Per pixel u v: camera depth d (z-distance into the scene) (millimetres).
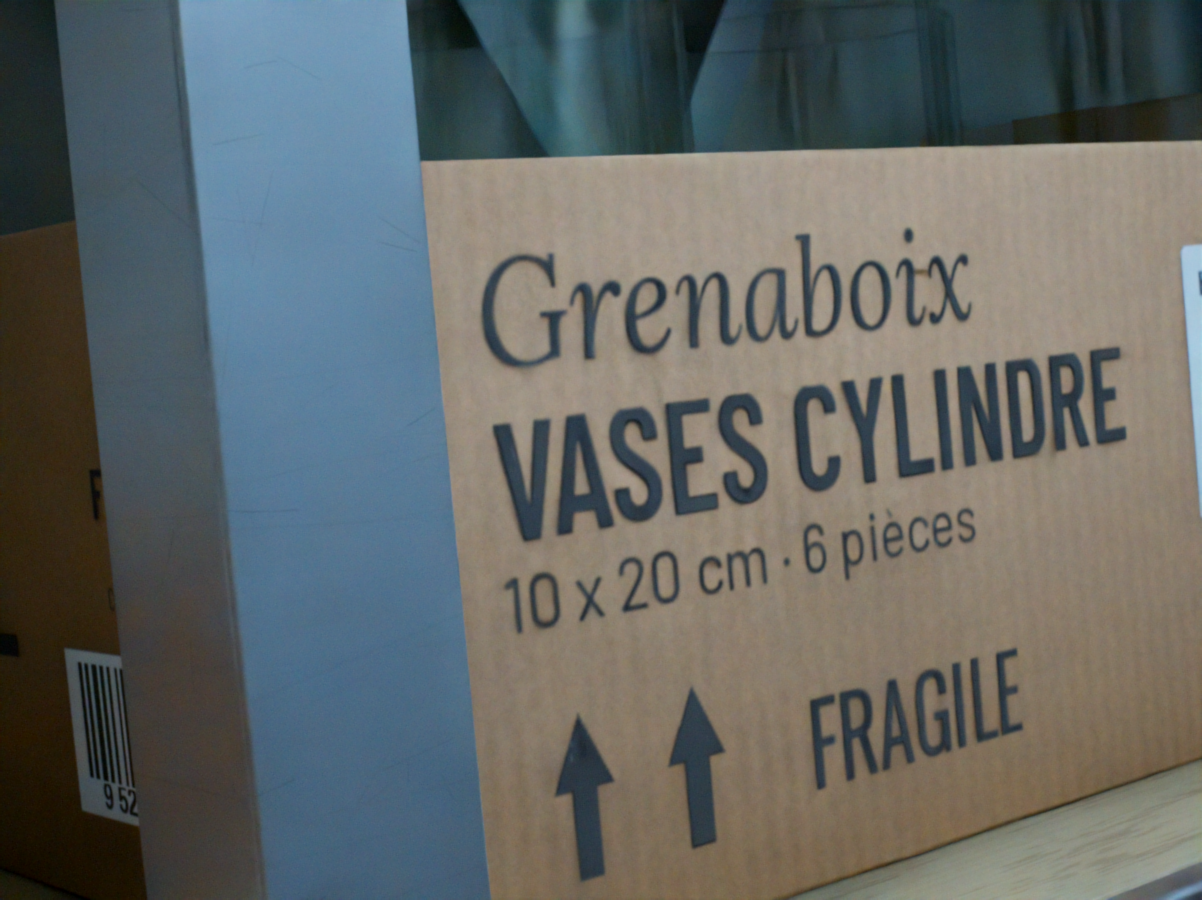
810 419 437
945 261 463
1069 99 1129
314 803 290
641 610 408
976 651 468
